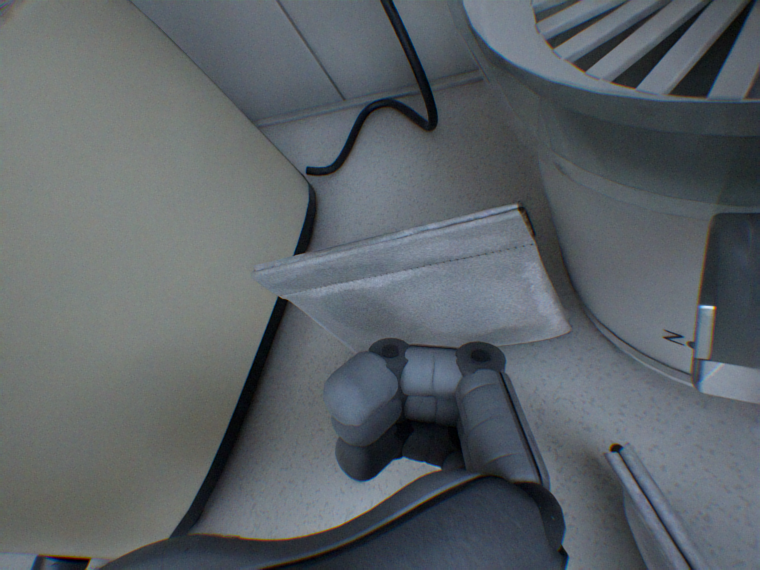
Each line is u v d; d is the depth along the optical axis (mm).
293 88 406
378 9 316
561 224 156
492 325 202
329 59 366
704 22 93
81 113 201
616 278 142
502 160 286
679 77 91
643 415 184
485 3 126
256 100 434
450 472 83
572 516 179
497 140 296
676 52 93
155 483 228
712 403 176
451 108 333
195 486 246
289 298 211
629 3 106
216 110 265
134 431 217
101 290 205
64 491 197
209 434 250
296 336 294
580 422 193
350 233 318
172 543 70
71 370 195
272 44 370
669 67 92
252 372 276
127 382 214
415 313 201
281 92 415
